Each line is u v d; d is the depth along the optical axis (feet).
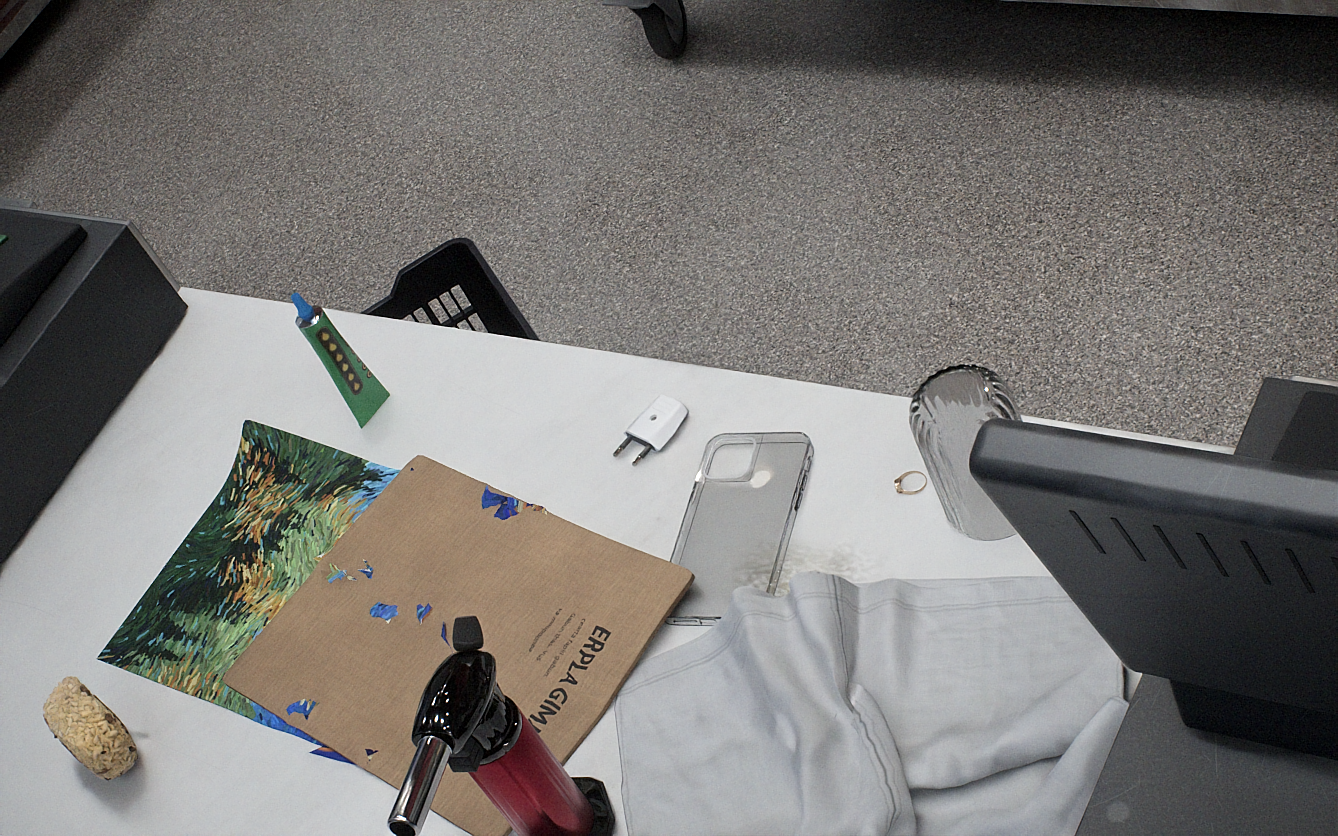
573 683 4.477
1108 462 2.472
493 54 11.142
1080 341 8.459
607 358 5.105
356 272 10.361
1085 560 2.697
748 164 9.856
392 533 4.946
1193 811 3.421
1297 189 8.574
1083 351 8.420
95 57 12.580
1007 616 4.216
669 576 4.532
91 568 5.271
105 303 5.545
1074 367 8.384
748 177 9.797
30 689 5.070
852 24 10.255
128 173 11.642
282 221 10.847
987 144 9.381
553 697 4.477
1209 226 8.612
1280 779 3.403
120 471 5.473
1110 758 3.537
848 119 9.815
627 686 4.436
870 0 10.327
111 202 11.517
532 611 4.640
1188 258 8.541
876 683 4.206
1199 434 7.960
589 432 4.965
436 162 10.708
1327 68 8.954
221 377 5.574
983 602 4.257
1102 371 8.321
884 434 4.644
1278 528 2.360
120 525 5.337
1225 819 3.392
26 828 4.782
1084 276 8.675
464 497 4.947
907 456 4.582
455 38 11.362
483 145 10.661
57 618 5.197
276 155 11.246
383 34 11.634
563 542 4.746
